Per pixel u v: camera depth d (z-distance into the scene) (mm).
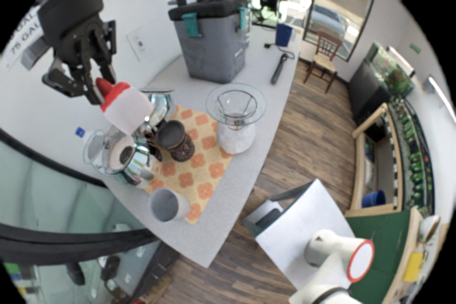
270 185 1192
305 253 331
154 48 458
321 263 249
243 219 1031
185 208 276
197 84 494
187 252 283
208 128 406
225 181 344
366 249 143
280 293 771
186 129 413
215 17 240
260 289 823
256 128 393
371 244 143
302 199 411
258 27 783
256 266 927
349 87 1483
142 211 330
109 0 129
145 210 331
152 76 550
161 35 438
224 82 467
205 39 316
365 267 122
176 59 610
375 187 870
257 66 517
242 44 396
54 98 183
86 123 351
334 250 222
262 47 601
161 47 487
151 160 275
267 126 392
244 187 334
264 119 403
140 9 258
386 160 822
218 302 799
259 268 916
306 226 373
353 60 1153
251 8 521
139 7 247
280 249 358
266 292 800
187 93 479
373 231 446
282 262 338
